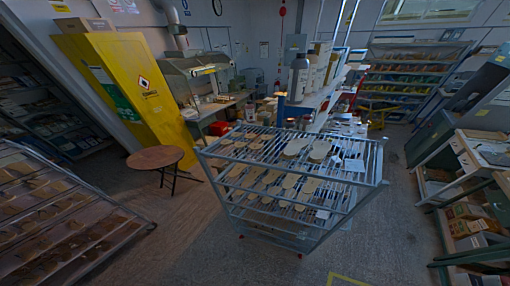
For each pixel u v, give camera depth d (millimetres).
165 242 1943
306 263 1723
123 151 3511
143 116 1968
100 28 1460
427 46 3006
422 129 2815
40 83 2579
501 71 2047
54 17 1461
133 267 1743
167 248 1887
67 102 3088
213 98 3231
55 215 1165
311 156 692
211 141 3164
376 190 594
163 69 2262
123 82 1675
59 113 2931
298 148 757
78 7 1551
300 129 1083
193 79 2789
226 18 2999
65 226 1391
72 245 1393
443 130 2235
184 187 2631
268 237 1952
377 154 756
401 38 2921
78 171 3029
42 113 2608
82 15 1589
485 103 1814
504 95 1716
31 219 1180
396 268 1663
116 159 3289
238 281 1617
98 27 1447
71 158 3113
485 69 2077
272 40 3692
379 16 3000
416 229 1974
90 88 1833
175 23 2121
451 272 1469
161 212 2273
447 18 2776
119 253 1859
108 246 1669
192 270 1704
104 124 2199
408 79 3460
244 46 3671
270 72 4242
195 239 1960
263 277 1637
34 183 1086
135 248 1898
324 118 1372
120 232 1809
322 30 3294
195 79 2822
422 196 2154
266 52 3903
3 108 2364
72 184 1457
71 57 1580
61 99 3010
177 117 2372
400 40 2944
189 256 1812
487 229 1469
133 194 2548
